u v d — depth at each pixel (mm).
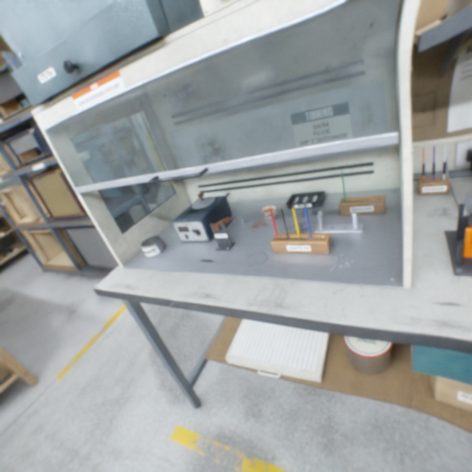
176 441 1345
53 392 1843
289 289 725
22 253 4726
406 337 532
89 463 1382
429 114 949
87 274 3148
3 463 1574
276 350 1359
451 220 758
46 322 2624
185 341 1908
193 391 1434
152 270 1024
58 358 2130
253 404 1404
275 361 1310
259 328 1504
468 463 1040
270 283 766
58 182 2528
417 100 942
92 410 1635
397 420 1146
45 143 2331
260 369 1343
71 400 1742
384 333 550
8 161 2569
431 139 987
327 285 698
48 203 2808
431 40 648
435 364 588
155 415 1501
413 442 1083
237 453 1222
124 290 964
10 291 3506
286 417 1300
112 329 2251
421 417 1136
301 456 1140
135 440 1405
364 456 1082
